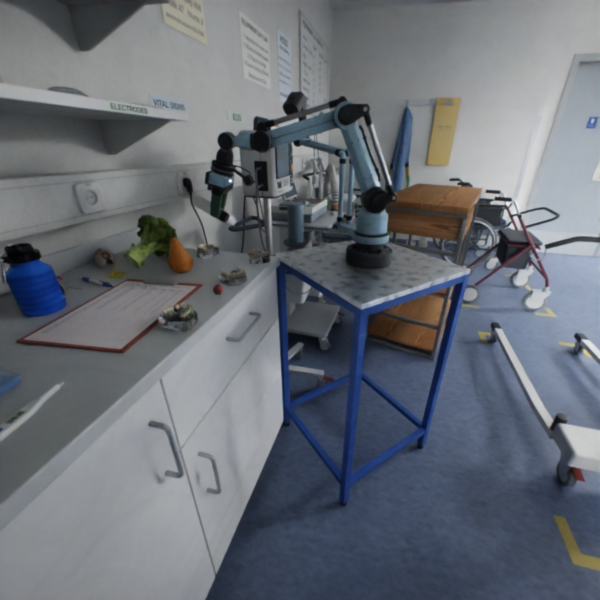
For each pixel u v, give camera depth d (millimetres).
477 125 3551
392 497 1224
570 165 3702
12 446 389
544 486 1276
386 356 2049
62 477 402
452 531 1119
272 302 1088
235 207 1860
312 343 2166
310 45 2779
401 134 3721
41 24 786
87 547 453
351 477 1156
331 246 1225
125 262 990
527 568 1024
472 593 964
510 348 1951
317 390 1563
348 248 1052
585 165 3669
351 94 3703
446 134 3603
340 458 1372
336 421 1556
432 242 4241
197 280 872
